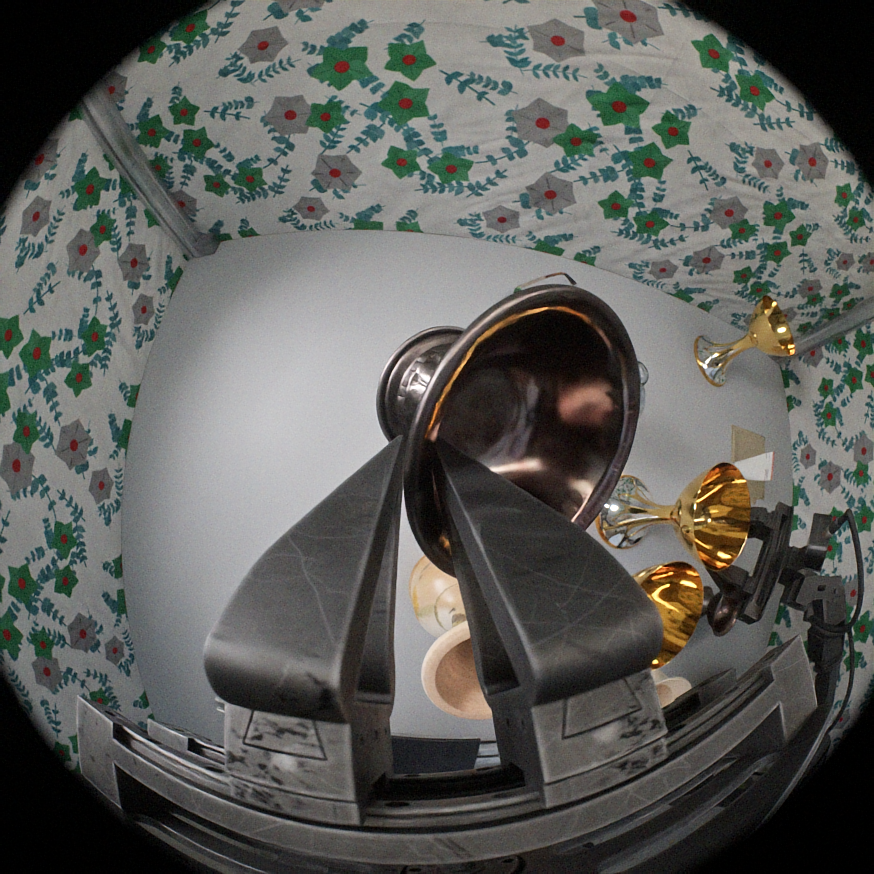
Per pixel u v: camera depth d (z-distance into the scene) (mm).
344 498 62
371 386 442
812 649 121
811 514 400
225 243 471
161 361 424
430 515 81
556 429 137
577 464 130
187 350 431
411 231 492
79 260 182
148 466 394
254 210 406
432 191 396
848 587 207
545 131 257
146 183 227
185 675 335
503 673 61
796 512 456
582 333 96
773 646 387
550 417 137
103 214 187
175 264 424
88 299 233
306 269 468
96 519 305
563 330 98
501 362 123
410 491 73
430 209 436
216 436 414
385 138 293
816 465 404
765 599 188
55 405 208
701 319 521
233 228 442
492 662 61
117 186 183
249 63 117
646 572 233
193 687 333
